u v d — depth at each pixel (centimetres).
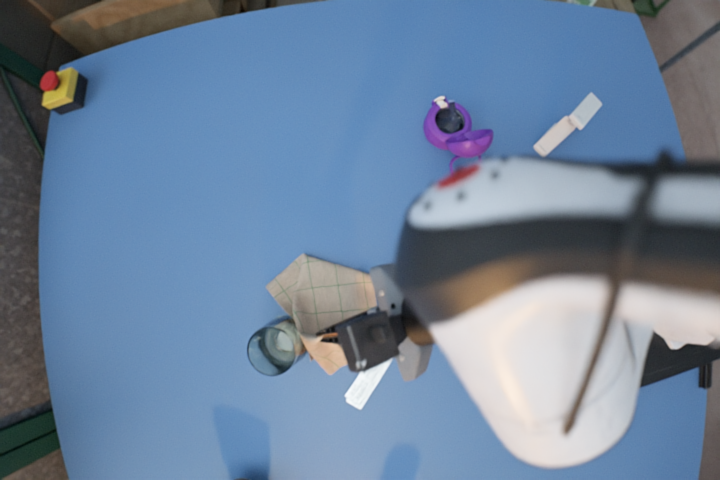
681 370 46.2
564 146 52.9
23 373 52.5
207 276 51.1
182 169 52.9
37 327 58.8
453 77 54.1
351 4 55.8
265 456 48.3
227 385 49.5
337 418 48.9
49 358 49.7
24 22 55.2
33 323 57.8
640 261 7.5
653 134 53.2
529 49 54.8
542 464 15.8
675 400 48.2
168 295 50.9
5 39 50.7
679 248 6.7
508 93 53.8
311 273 49.6
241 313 50.6
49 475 51.5
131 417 48.8
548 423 14.0
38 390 55.5
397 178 52.4
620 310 8.6
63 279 51.2
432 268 13.2
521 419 14.7
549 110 53.5
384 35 55.0
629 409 14.3
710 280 6.0
